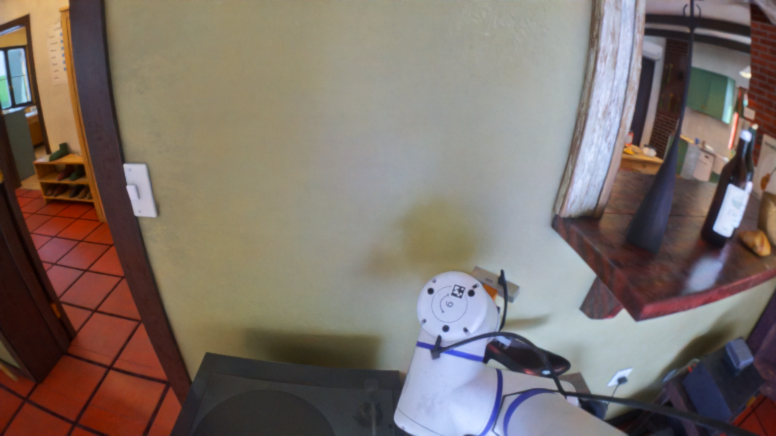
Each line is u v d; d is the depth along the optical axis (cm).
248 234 65.4
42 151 513.5
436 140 53.7
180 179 61.6
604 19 37.7
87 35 49.3
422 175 56.6
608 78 41.7
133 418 115.9
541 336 71.4
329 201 60.5
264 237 65.3
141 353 150.4
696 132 334.6
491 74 47.8
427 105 51.4
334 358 79.5
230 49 50.5
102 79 52.8
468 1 43.4
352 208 60.7
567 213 52.9
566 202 52.1
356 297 69.7
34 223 268.6
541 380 34.8
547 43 44.1
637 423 79.8
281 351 80.2
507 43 45.3
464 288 40.1
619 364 76.4
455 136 53.0
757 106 103.3
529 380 35.0
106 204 64.6
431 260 63.9
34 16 246.8
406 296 68.5
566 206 52.4
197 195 62.8
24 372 116.8
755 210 51.9
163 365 88.2
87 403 118.0
